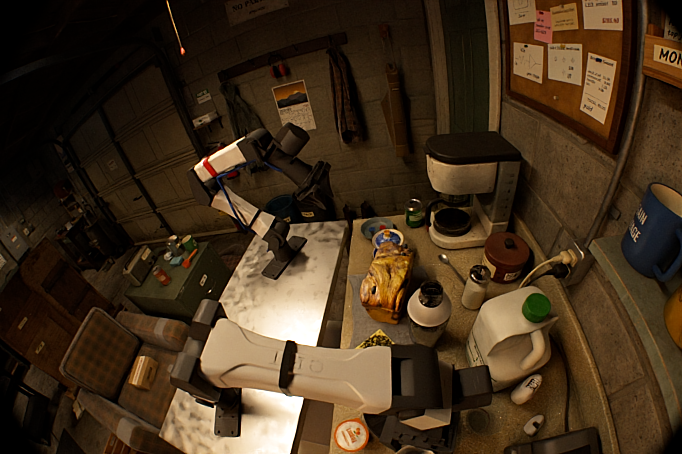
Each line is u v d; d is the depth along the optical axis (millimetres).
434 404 190
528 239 635
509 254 597
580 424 286
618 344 264
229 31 1406
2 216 1468
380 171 2197
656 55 99
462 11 822
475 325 436
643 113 182
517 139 646
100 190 2492
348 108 1691
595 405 269
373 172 2210
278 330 629
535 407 362
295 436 410
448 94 1466
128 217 2758
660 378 93
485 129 1009
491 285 638
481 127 1051
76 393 1139
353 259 837
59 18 453
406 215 882
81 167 2182
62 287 1456
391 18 1340
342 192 2382
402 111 1696
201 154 2039
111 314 1956
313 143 2059
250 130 1889
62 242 2653
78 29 693
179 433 408
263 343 211
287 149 551
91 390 759
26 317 975
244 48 1512
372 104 1800
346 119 1744
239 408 461
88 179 2327
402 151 1881
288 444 394
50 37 508
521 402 346
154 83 1618
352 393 192
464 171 585
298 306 681
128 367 1054
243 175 2309
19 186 1802
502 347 363
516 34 444
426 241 830
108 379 874
